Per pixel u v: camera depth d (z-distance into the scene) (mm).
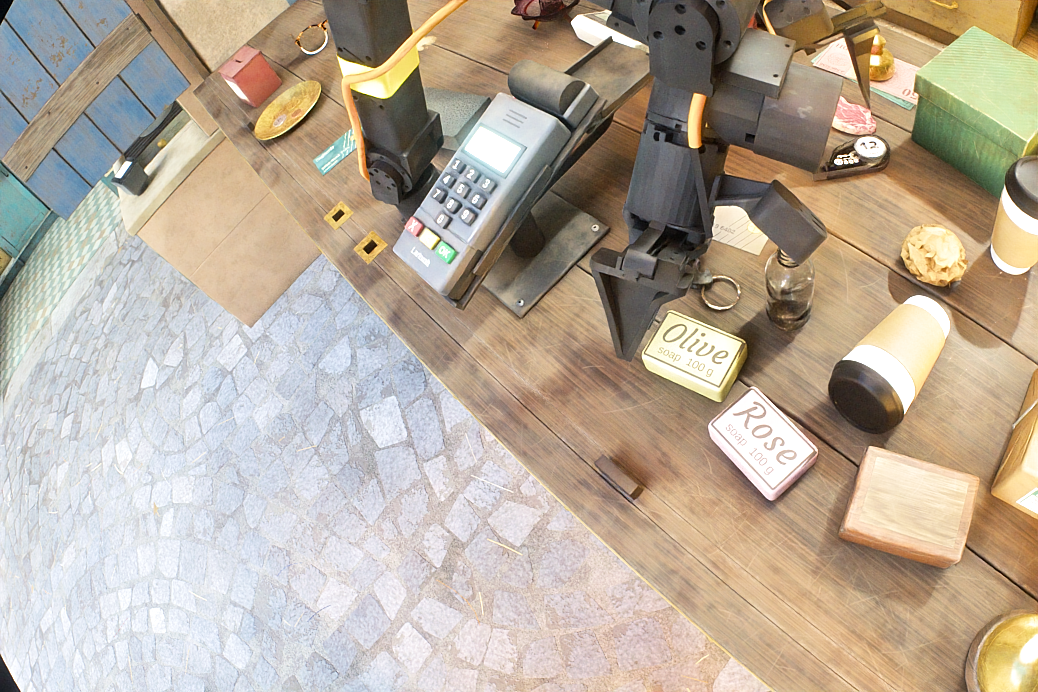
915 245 472
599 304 566
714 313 533
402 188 591
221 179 1563
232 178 1591
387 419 1602
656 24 287
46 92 846
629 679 1160
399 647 1292
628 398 515
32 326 2562
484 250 510
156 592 1511
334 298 1872
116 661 1421
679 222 377
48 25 765
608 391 522
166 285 2214
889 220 534
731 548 436
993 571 374
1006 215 427
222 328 1966
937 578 385
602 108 509
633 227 391
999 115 453
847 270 521
